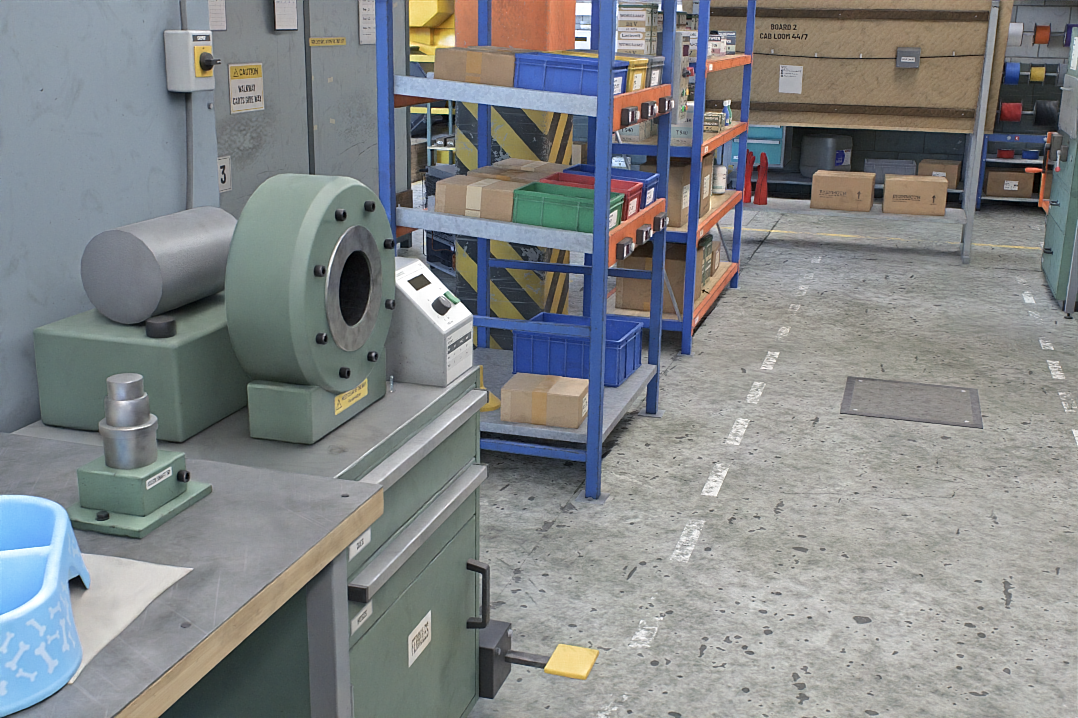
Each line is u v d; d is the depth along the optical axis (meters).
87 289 1.879
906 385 4.927
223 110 5.471
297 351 1.770
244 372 1.986
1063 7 9.448
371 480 1.795
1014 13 9.563
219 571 1.283
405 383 2.153
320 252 1.773
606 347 4.133
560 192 3.769
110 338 1.820
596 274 3.511
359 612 1.840
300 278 1.736
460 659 2.330
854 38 7.552
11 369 1.899
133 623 1.171
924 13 7.291
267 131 5.863
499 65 3.532
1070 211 6.133
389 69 3.546
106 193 2.082
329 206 1.786
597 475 3.679
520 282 4.995
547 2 4.659
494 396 3.948
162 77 2.204
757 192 7.974
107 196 2.086
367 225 1.920
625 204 3.800
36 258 1.929
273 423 1.840
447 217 3.645
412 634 2.066
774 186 10.483
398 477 1.860
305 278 1.738
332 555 1.403
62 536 1.172
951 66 7.510
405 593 2.018
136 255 1.835
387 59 3.532
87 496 1.402
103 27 2.032
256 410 1.843
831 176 7.766
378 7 3.498
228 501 1.467
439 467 2.115
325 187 1.807
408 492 1.986
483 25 4.317
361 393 1.983
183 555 1.320
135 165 2.153
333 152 6.555
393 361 2.146
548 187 3.776
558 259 5.138
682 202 5.299
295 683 1.820
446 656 2.250
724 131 5.844
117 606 1.201
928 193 7.614
